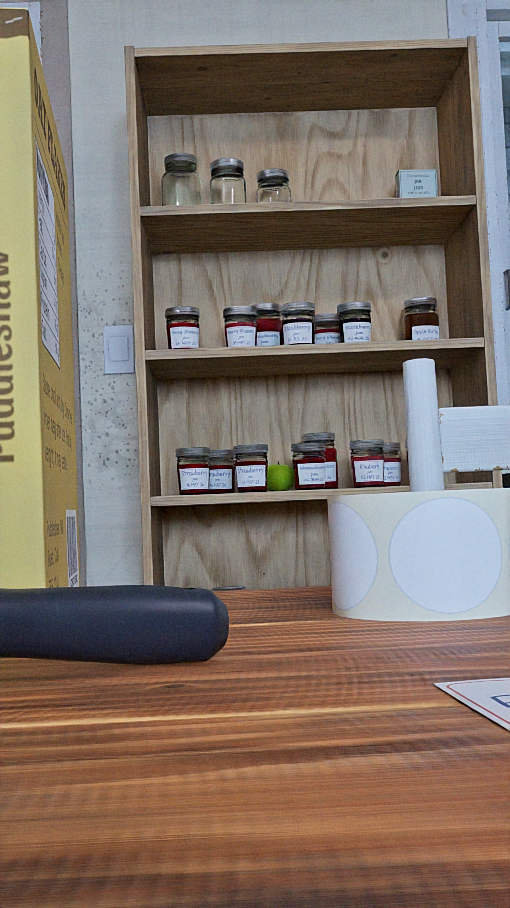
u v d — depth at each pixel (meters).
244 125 2.171
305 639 0.364
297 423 2.134
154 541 1.881
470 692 0.247
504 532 0.414
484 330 1.861
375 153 2.175
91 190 2.181
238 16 2.214
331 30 2.218
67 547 0.480
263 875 0.132
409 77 2.024
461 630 0.370
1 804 0.171
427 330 2.043
